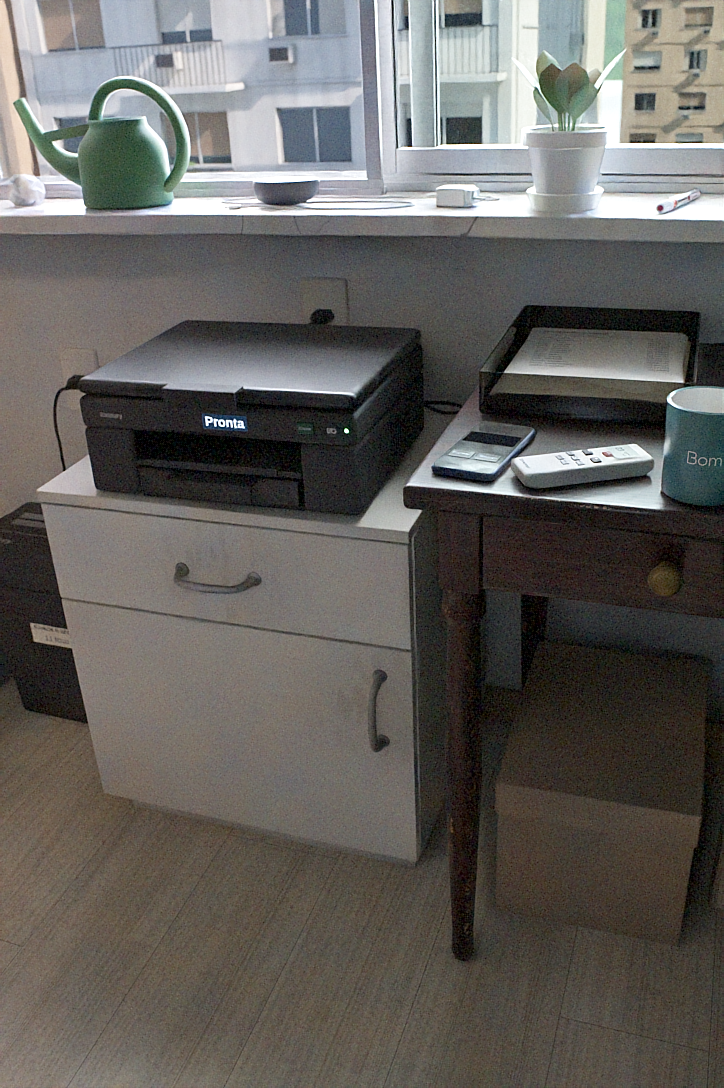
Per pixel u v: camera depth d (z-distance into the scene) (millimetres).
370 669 1341
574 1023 1290
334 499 1251
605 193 1436
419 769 1417
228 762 1514
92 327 1797
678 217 1233
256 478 1268
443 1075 1233
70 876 1568
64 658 1851
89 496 1365
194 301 1705
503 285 1517
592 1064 1236
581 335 1395
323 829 1512
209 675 1444
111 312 1769
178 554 1361
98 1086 1239
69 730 1910
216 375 1278
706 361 1352
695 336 1457
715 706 1725
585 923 1425
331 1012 1324
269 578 1328
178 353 1379
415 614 1298
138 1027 1315
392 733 1379
